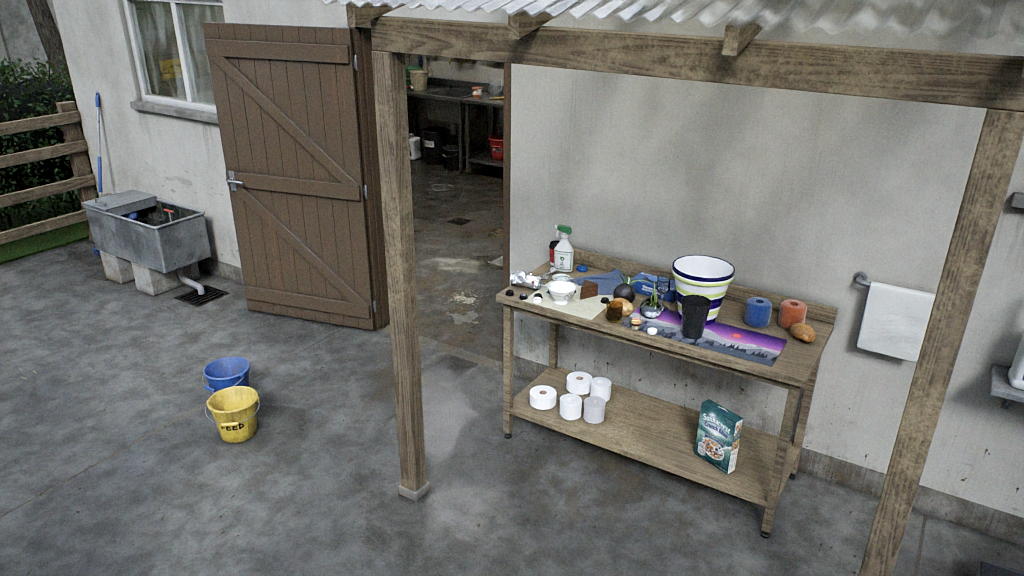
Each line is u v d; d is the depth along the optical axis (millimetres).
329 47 4400
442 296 5726
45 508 3525
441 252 6564
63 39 6035
